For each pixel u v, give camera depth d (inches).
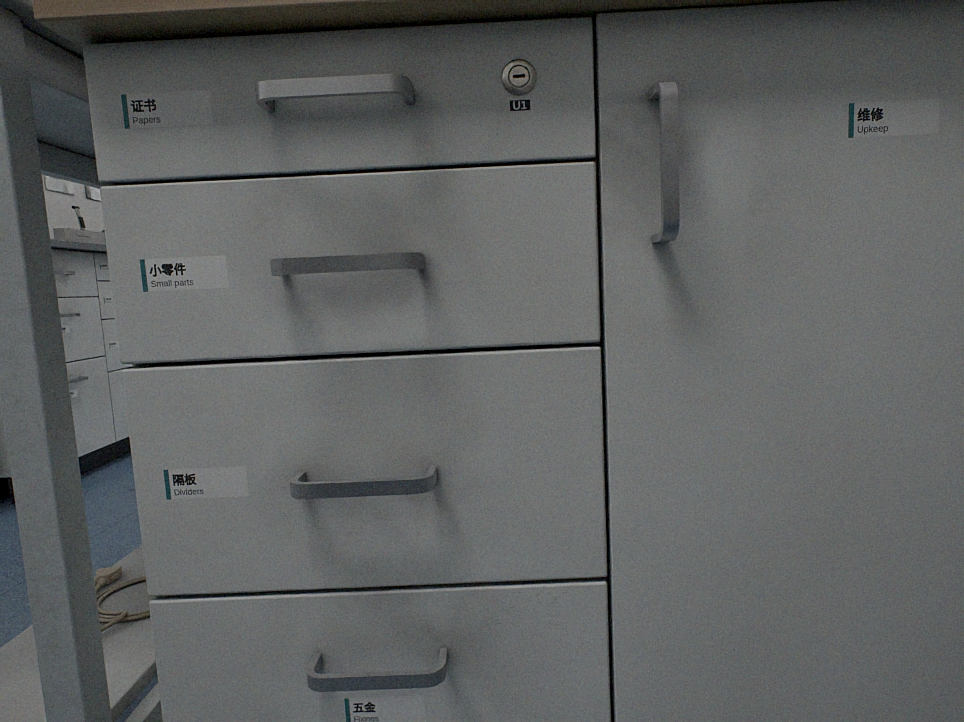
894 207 19.87
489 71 19.48
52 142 35.56
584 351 20.49
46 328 20.57
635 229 20.02
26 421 20.32
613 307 20.32
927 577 21.31
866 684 21.79
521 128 19.68
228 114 19.70
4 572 59.85
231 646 21.82
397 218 20.04
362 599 21.58
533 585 21.50
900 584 21.35
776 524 21.14
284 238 20.14
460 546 21.32
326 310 20.41
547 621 21.61
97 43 19.86
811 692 21.84
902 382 20.53
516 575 21.43
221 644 21.81
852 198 19.85
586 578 21.74
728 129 19.63
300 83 18.18
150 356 20.63
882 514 21.06
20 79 19.93
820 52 19.34
